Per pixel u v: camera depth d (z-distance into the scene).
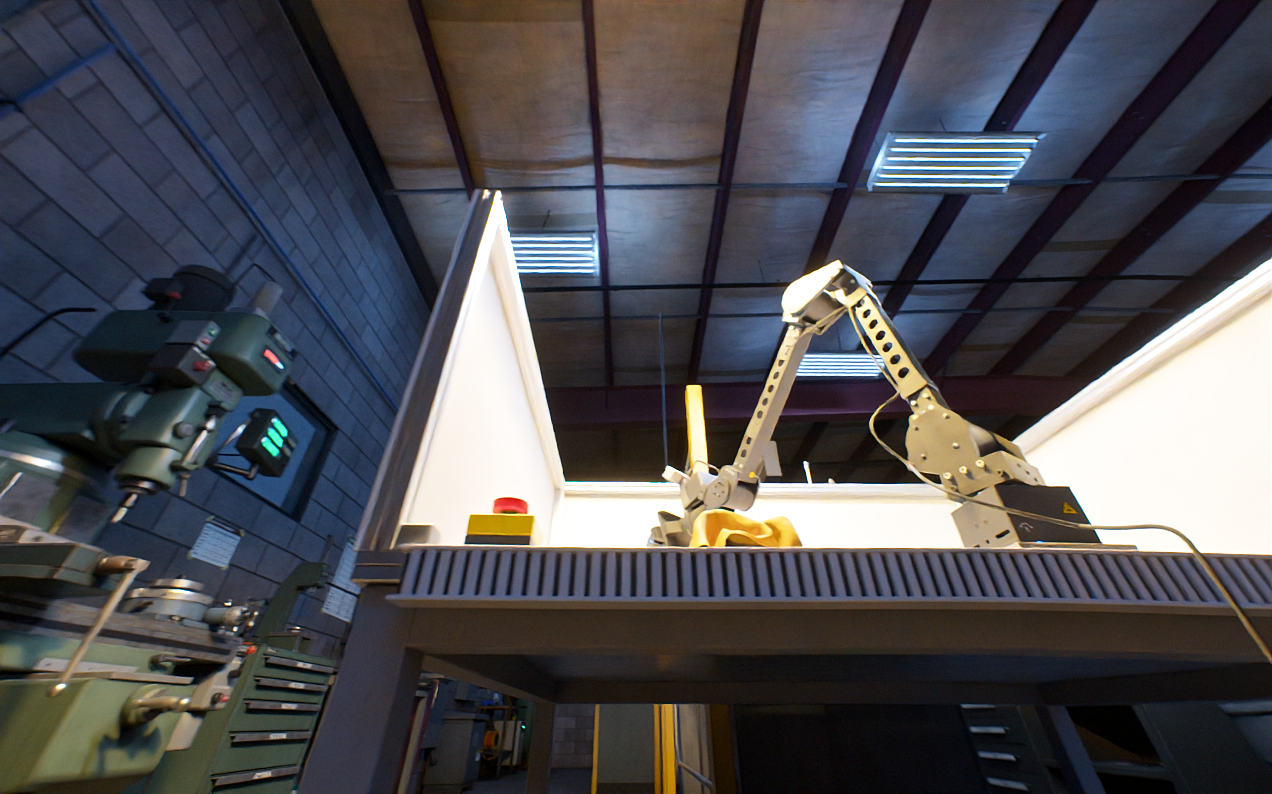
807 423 8.846
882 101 4.057
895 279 6.061
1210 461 0.988
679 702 1.261
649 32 3.756
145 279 2.428
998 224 5.388
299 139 3.512
